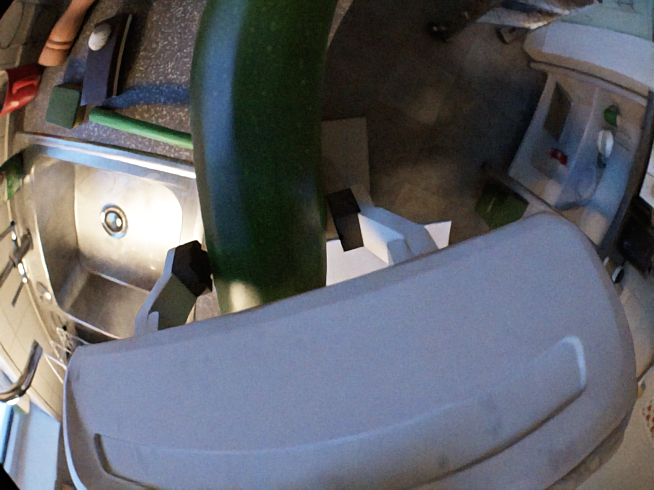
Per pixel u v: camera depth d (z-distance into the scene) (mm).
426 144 1316
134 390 56
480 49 1052
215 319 70
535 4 483
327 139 1216
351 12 908
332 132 1202
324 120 1177
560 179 1272
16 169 183
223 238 84
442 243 558
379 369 55
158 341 67
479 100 1215
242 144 63
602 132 777
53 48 108
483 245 69
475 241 71
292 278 97
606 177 942
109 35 153
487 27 974
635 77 382
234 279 95
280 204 78
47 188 294
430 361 53
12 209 228
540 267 60
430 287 64
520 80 1159
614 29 414
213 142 63
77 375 59
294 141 69
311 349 60
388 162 1338
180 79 258
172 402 54
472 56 1074
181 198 339
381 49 1028
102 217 467
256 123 60
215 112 58
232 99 55
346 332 61
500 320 55
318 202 89
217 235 85
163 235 530
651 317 541
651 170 457
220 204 76
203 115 59
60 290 398
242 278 94
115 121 232
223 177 70
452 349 54
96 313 461
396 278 68
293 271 95
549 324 51
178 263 100
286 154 69
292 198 79
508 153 1411
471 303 60
